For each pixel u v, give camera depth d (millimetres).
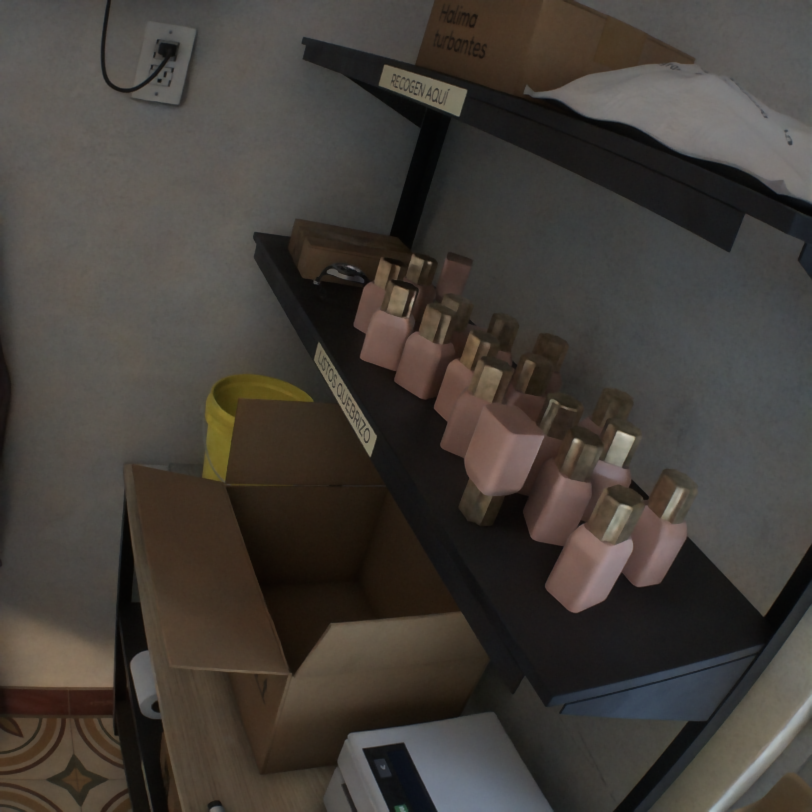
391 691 816
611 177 424
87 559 1404
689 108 423
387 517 1108
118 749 1578
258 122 1103
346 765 740
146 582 1050
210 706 887
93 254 1110
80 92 971
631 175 408
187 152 1085
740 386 668
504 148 1058
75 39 925
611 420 624
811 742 595
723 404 686
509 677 486
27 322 1120
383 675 792
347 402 765
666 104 440
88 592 1447
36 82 935
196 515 896
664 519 562
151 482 909
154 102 1024
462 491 637
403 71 694
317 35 1060
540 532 594
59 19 899
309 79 1095
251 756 837
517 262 1018
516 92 586
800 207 399
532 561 572
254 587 828
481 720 805
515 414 577
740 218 336
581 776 817
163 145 1065
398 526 1075
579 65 590
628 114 460
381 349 813
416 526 619
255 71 1057
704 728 593
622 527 502
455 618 717
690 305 731
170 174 1093
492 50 622
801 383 603
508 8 600
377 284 874
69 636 1488
